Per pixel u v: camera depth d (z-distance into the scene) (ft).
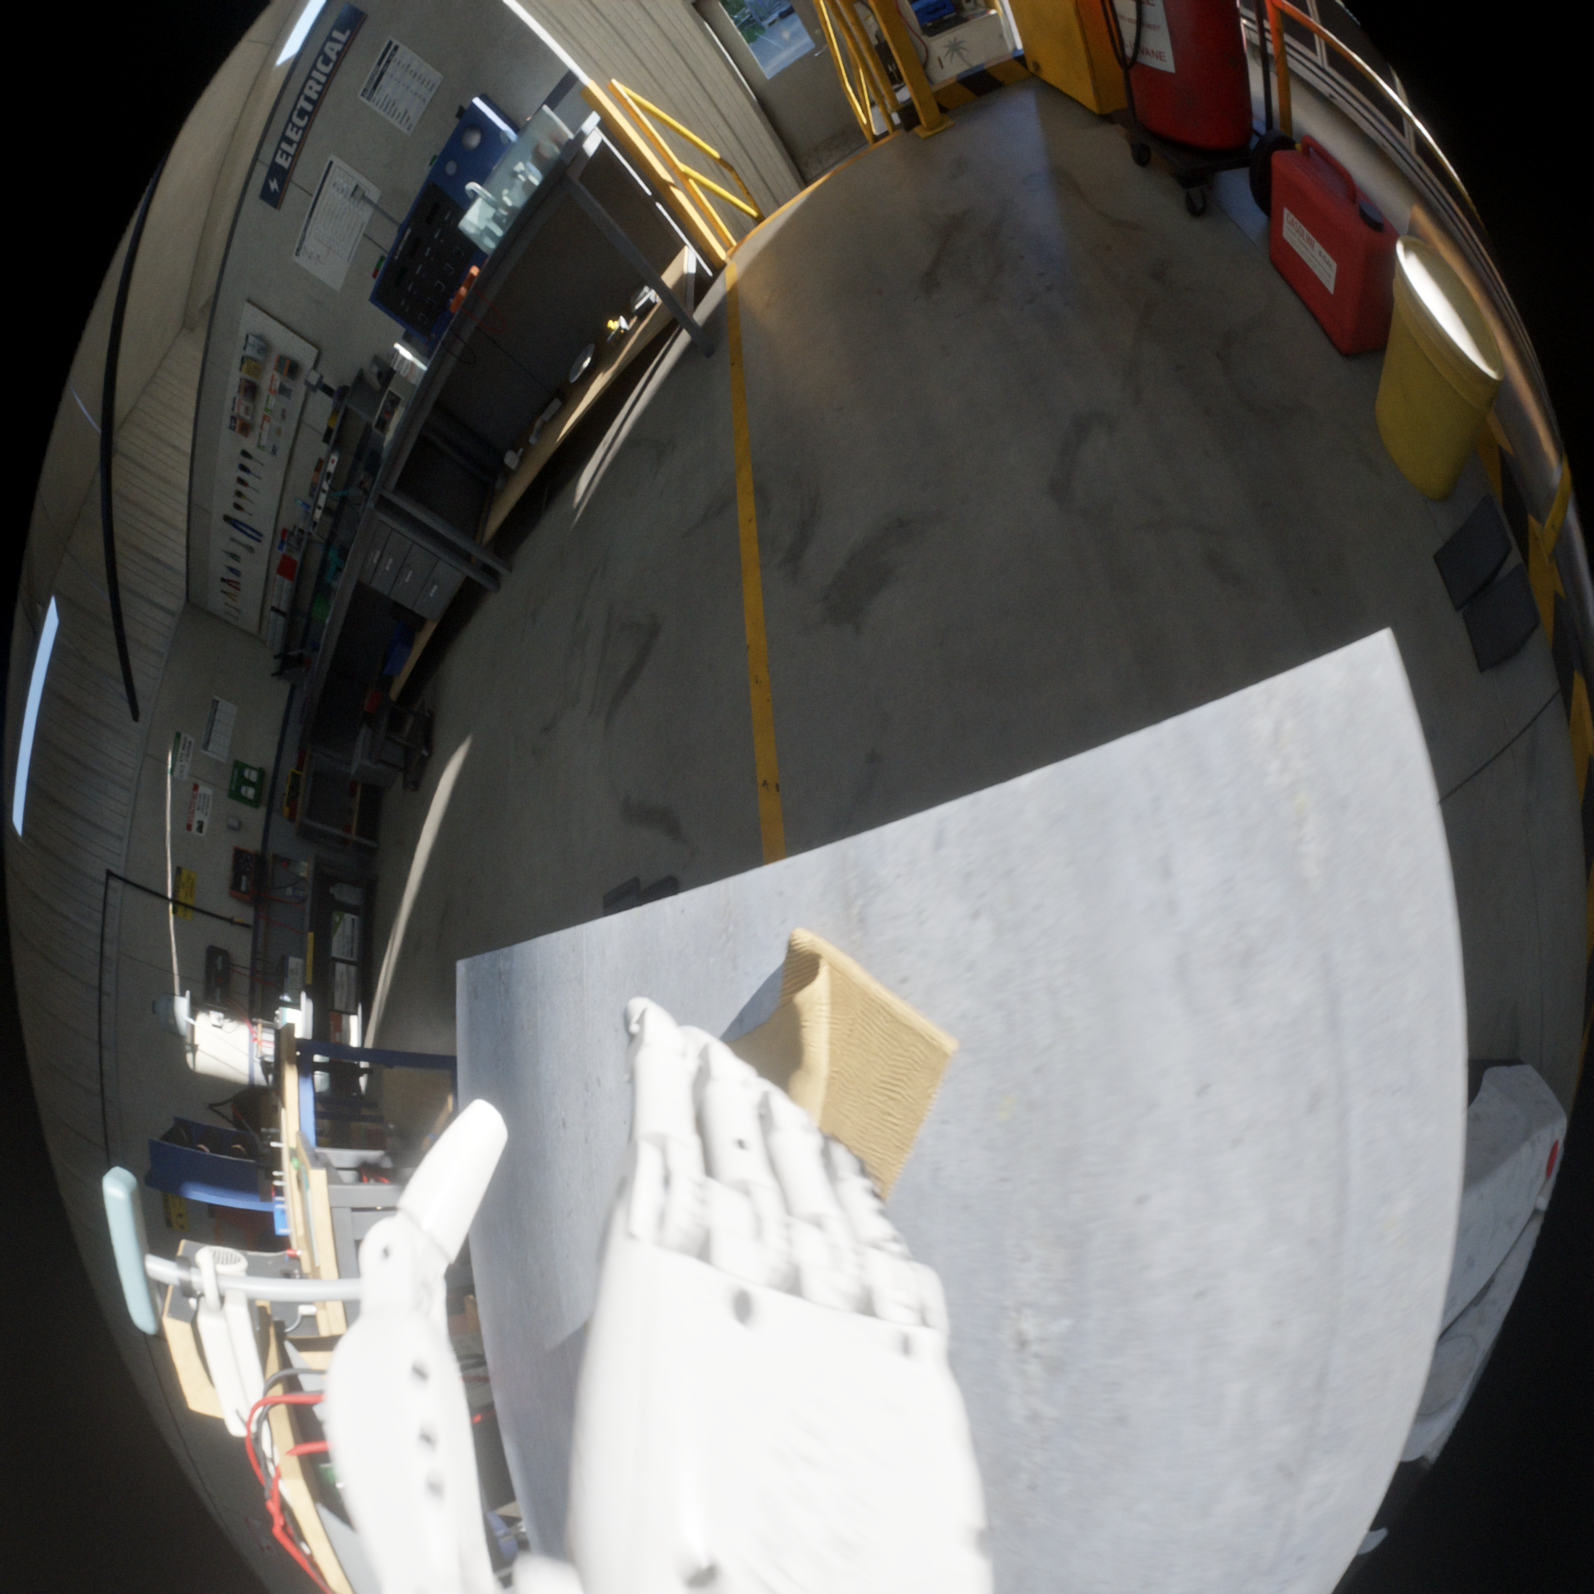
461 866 6.928
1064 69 3.108
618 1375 0.164
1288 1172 0.375
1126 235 3.008
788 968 0.772
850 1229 0.369
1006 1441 0.473
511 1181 1.151
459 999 1.468
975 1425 0.503
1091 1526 0.358
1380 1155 0.291
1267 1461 0.243
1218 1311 0.379
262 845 8.281
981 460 3.460
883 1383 0.227
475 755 7.301
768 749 3.994
